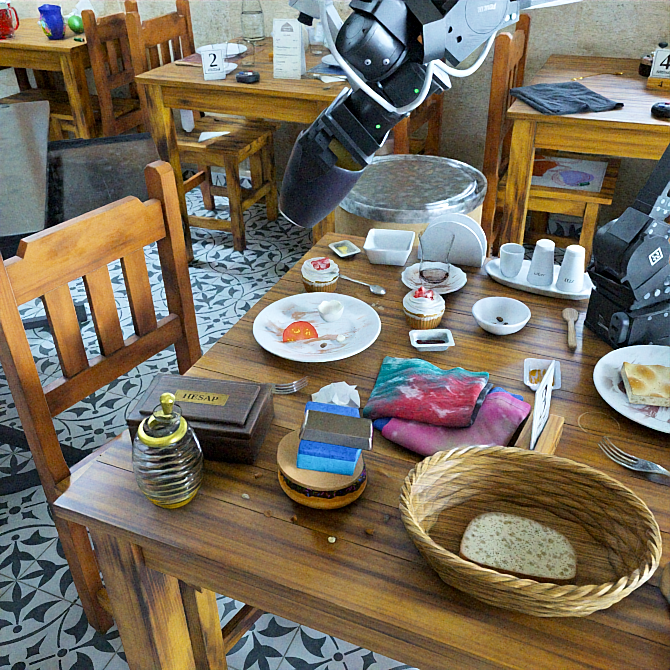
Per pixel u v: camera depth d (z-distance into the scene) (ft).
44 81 12.034
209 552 2.537
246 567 2.479
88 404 7.271
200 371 3.457
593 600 2.132
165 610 3.164
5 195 5.385
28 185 5.550
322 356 3.439
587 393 3.249
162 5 10.852
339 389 3.125
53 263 3.854
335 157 2.532
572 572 2.340
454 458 2.609
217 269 9.683
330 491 2.608
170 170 4.276
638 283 3.302
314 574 2.448
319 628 2.650
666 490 2.742
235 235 10.005
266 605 2.714
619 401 3.112
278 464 2.643
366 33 2.250
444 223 4.218
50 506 4.495
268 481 2.824
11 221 4.979
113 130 10.609
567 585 2.114
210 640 4.100
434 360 3.491
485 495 2.668
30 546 5.755
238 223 9.880
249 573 2.461
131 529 2.634
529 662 2.166
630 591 2.181
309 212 2.720
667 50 7.349
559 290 4.005
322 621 2.619
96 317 4.221
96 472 2.889
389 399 3.085
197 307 8.846
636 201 3.292
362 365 3.469
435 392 3.111
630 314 3.397
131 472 2.884
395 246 4.488
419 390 3.135
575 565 2.363
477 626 2.270
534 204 8.078
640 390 3.109
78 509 2.724
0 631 5.122
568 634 2.242
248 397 2.973
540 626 2.266
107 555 2.922
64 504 2.747
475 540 2.464
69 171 6.761
